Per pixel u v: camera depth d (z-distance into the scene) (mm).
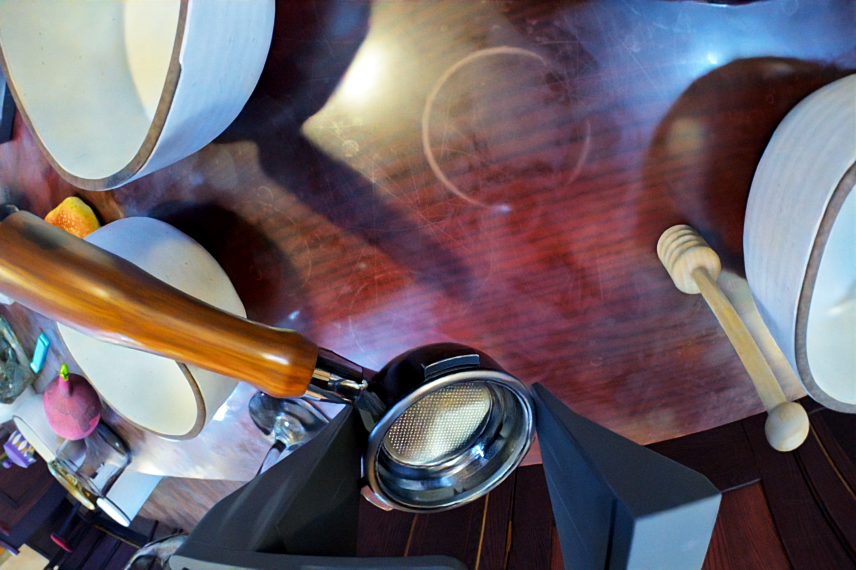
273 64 160
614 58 132
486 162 164
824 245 79
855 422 674
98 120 149
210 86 113
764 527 644
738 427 903
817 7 96
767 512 668
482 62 144
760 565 582
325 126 170
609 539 73
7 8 97
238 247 214
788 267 94
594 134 148
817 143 82
